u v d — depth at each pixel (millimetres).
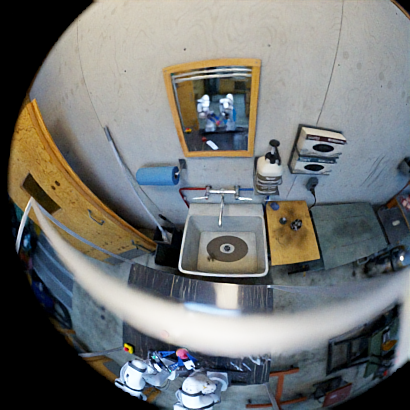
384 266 1004
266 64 382
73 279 727
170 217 1346
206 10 195
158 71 357
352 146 661
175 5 148
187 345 437
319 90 445
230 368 342
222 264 1066
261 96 487
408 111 378
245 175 858
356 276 1313
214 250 1143
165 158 721
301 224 942
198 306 649
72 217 516
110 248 1006
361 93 410
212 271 1020
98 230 776
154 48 274
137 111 473
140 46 246
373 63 273
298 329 58
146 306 58
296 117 557
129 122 507
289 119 567
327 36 252
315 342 798
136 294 70
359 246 807
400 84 284
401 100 350
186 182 897
